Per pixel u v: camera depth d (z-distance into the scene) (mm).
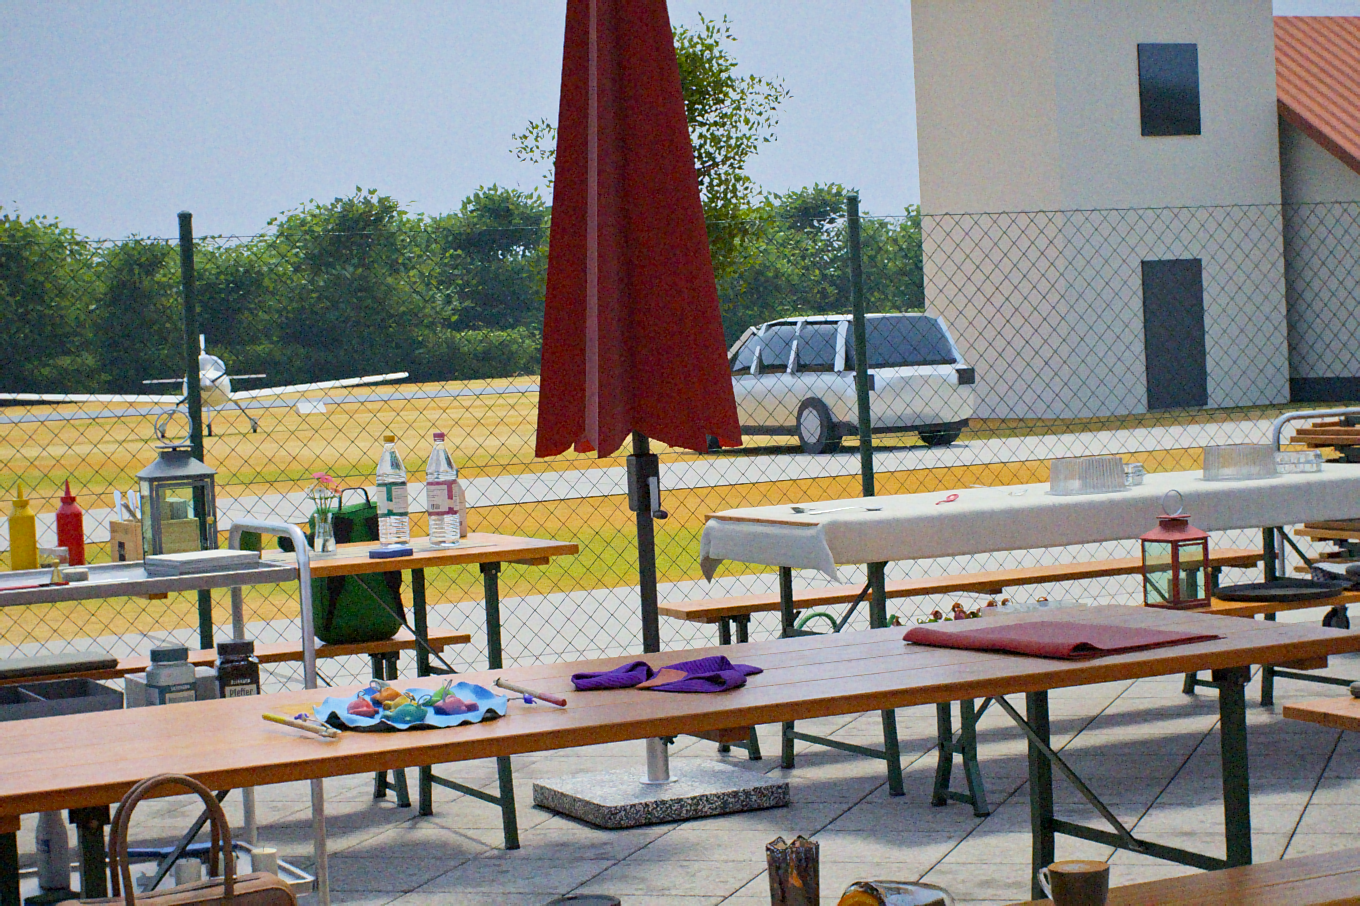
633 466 7376
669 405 7206
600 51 7218
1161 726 8409
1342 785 7200
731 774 7501
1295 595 7404
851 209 10166
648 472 7370
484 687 3836
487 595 6919
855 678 3929
